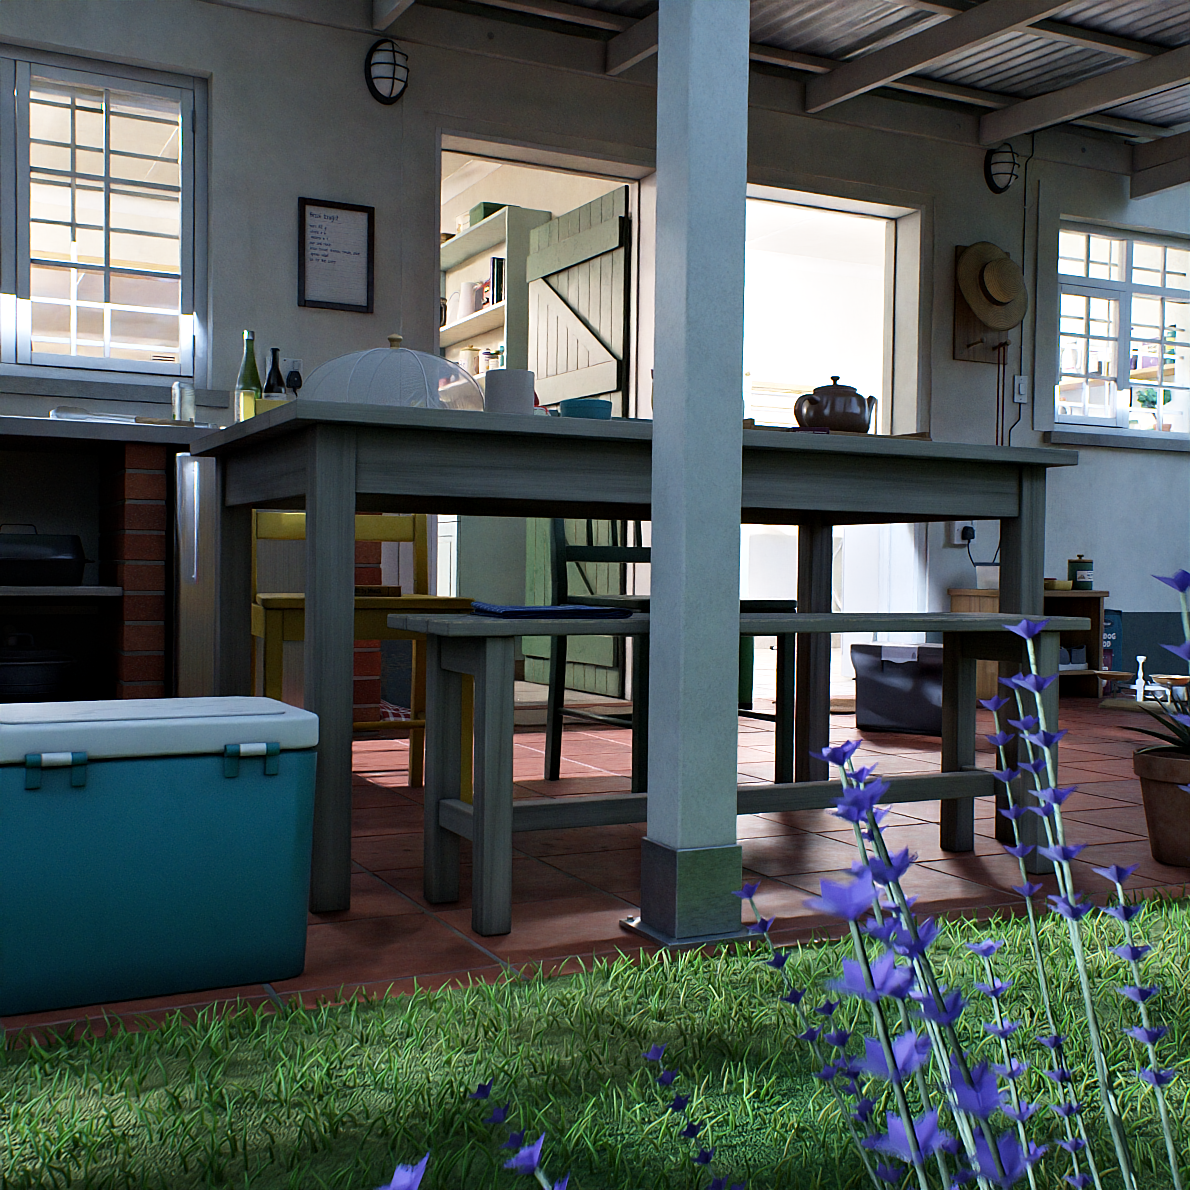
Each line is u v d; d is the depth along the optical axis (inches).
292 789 67.68
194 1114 49.77
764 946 73.69
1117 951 14.35
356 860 95.91
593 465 88.90
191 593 154.65
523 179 266.10
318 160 185.23
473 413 83.19
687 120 74.92
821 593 129.08
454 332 282.51
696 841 75.93
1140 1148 48.50
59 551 155.20
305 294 184.56
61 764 62.48
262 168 182.00
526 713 191.53
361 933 76.91
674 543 75.95
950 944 76.48
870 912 83.19
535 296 243.60
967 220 234.15
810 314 368.74
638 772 118.78
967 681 101.51
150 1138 48.80
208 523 155.30
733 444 76.42
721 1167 47.58
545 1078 55.55
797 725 130.49
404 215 190.14
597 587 223.33
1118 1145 13.16
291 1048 58.69
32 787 62.14
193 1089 54.07
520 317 251.81
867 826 17.76
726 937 75.80
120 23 173.53
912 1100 53.87
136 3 174.77
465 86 194.15
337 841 81.68
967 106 233.55
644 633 79.98
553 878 91.11
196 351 181.07
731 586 76.56
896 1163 48.15
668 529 76.55
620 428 87.59
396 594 114.12
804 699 129.49
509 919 77.02
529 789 127.94
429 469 84.02
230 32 179.88
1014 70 215.13
